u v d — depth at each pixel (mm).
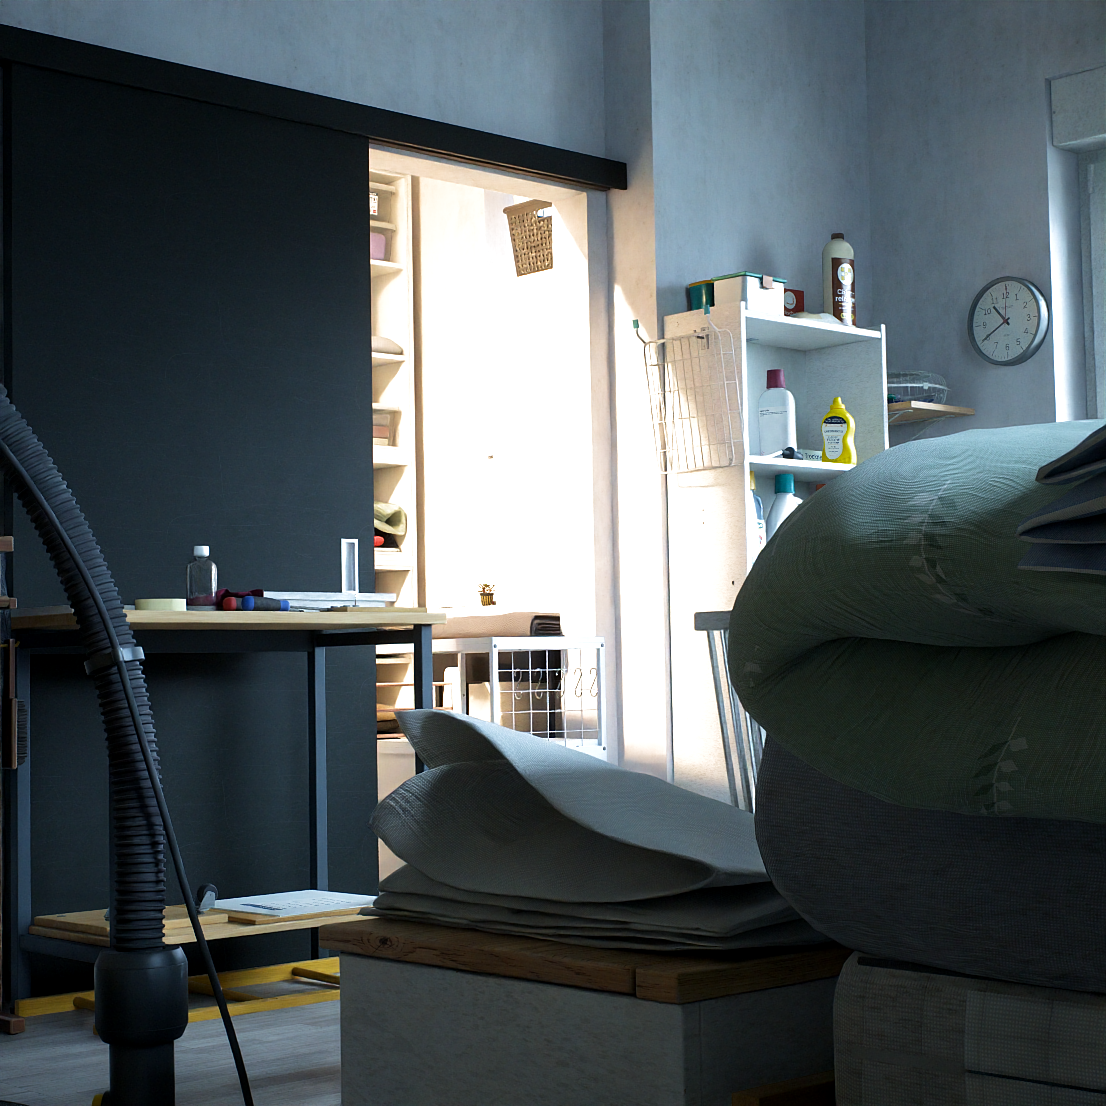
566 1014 1437
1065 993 1207
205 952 1220
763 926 1412
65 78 4337
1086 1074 1178
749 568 5147
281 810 4608
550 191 5462
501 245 7408
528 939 1537
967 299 5761
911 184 5920
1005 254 5669
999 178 5691
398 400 7550
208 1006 4083
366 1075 1608
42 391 4257
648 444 5389
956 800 1108
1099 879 1161
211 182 4577
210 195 4573
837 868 1304
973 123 5762
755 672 1168
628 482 5441
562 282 5548
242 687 4556
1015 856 1201
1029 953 1207
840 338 5570
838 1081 1330
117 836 1231
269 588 4621
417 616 4247
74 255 4327
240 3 4744
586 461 5457
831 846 1303
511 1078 1479
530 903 1552
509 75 5317
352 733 4758
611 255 5514
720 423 5224
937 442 1157
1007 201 5669
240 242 4621
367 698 4794
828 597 1106
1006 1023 1222
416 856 1656
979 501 1056
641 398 5413
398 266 7523
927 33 5891
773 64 5767
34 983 4167
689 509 5298
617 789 1609
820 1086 1370
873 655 1163
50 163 4301
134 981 1203
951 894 1238
